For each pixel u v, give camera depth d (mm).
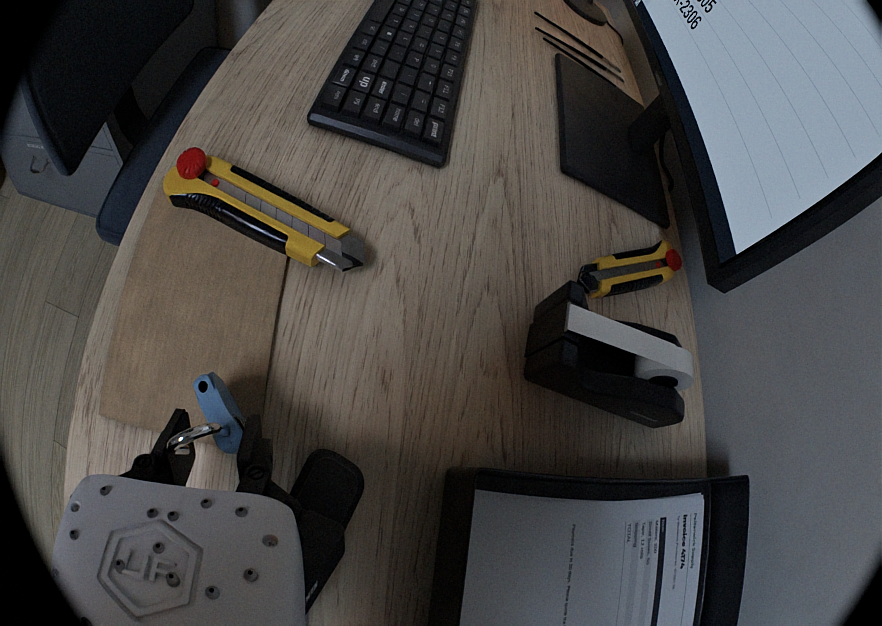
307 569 112
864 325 219
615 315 361
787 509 256
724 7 277
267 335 232
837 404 235
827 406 247
